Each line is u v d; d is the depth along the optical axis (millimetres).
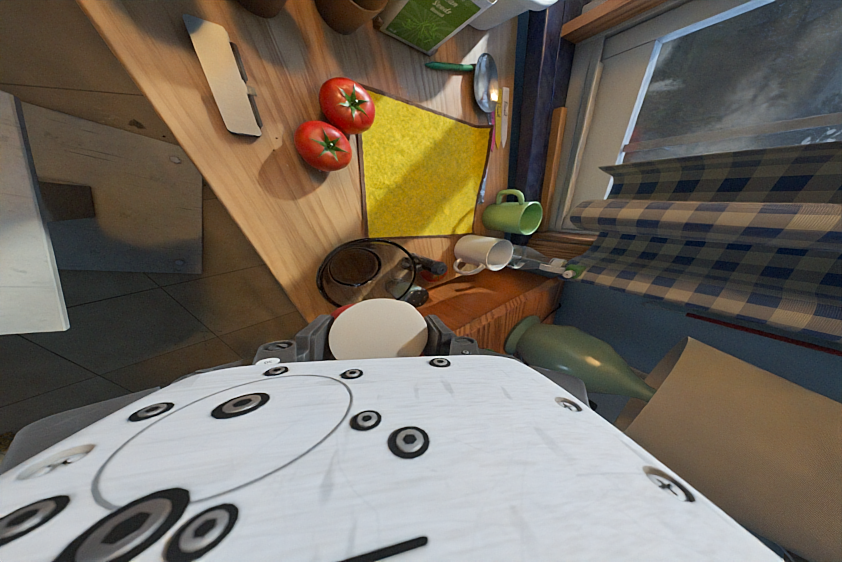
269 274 887
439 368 62
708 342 407
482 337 411
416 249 424
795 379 348
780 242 222
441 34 256
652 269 354
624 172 344
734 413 234
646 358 505
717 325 386
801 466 204
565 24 345
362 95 238
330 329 113
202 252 734
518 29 390
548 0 265
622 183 374
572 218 338
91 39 488
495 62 355
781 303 252
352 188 312
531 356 431
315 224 304
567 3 337
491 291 531
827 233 191
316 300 352
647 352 497
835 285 261
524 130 423
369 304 123
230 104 210
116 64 517
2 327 261
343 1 195
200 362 878
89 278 628
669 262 366
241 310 884
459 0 213
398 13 229
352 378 53
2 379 615
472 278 610
